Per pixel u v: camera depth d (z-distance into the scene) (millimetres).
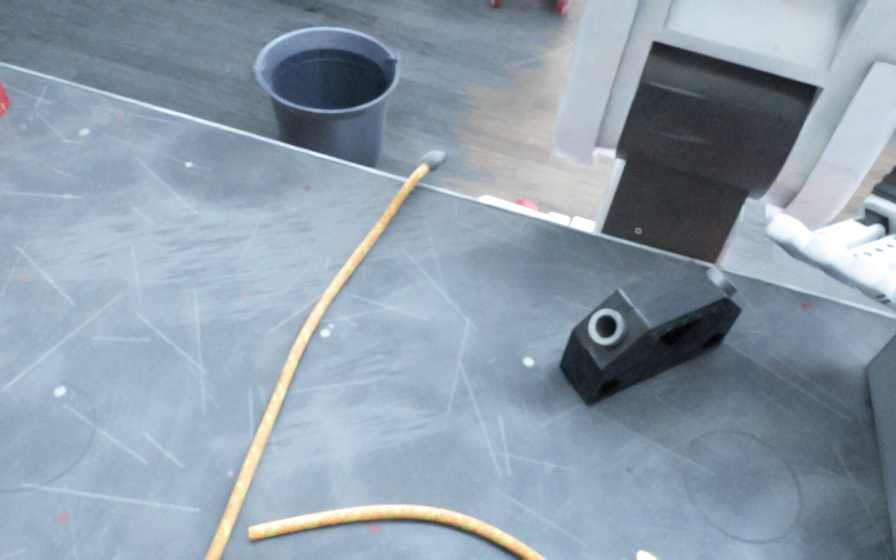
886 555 367
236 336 416
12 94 532
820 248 311
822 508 380
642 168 581
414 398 400
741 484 385
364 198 496
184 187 487
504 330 435
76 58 1931
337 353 414
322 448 377
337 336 422
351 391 400
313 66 1752
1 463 358
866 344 452
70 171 487
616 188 598
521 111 1957
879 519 379
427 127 1881
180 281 438
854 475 394
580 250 482
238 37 2054
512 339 431
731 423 408
